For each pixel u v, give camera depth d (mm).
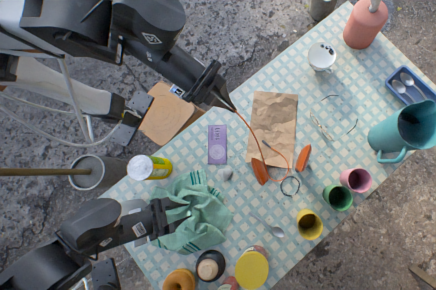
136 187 643
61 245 334
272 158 656
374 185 650
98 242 330
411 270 1241
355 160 662
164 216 410
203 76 310
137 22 223
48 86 389
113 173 1235
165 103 989
